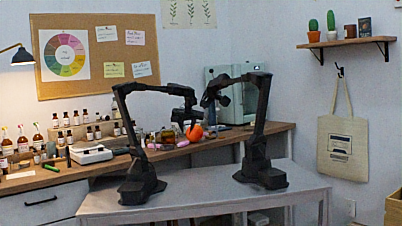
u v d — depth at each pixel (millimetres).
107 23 2125
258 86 1375
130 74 2242
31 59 1595
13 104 1856
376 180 1843
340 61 1943
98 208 1258
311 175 1428
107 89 2159
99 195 1404
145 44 2287
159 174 1651
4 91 1823
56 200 1437
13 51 1834
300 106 2240
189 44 2501
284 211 1745
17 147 1883
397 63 1659
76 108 2067
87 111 2108
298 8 2131
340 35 1915
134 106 2288
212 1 2590
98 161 1605
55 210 1436
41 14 1893
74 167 1549
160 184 1467
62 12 1972
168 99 2433
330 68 2007
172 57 2427
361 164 1883
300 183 1344
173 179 1554
